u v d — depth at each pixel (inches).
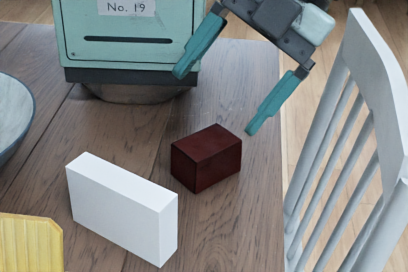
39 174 26.08
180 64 19.98
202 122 30.24
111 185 20.75
